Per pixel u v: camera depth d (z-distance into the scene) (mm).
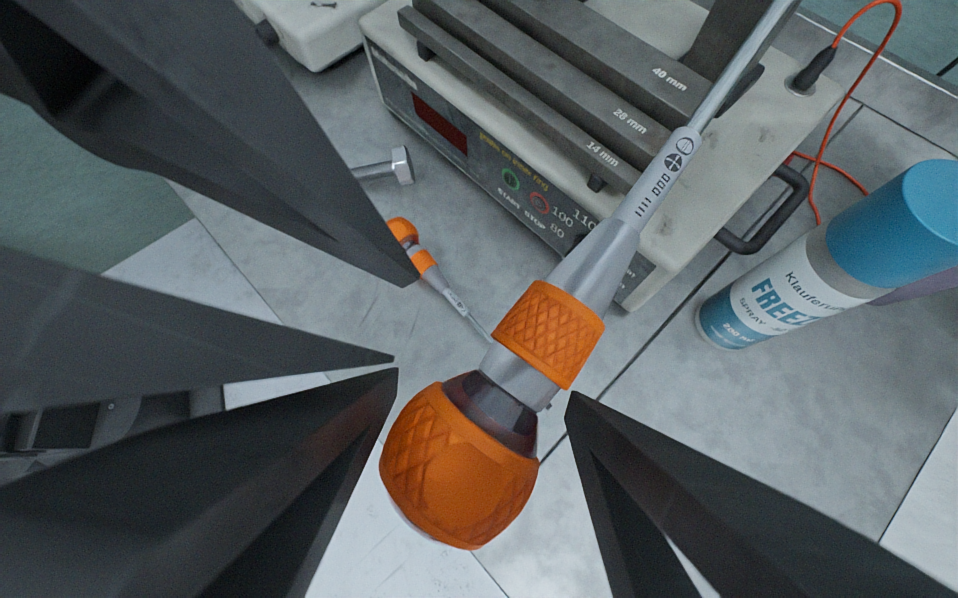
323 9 462
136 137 72
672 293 399
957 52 476
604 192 311
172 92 54
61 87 70
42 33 61
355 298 399
